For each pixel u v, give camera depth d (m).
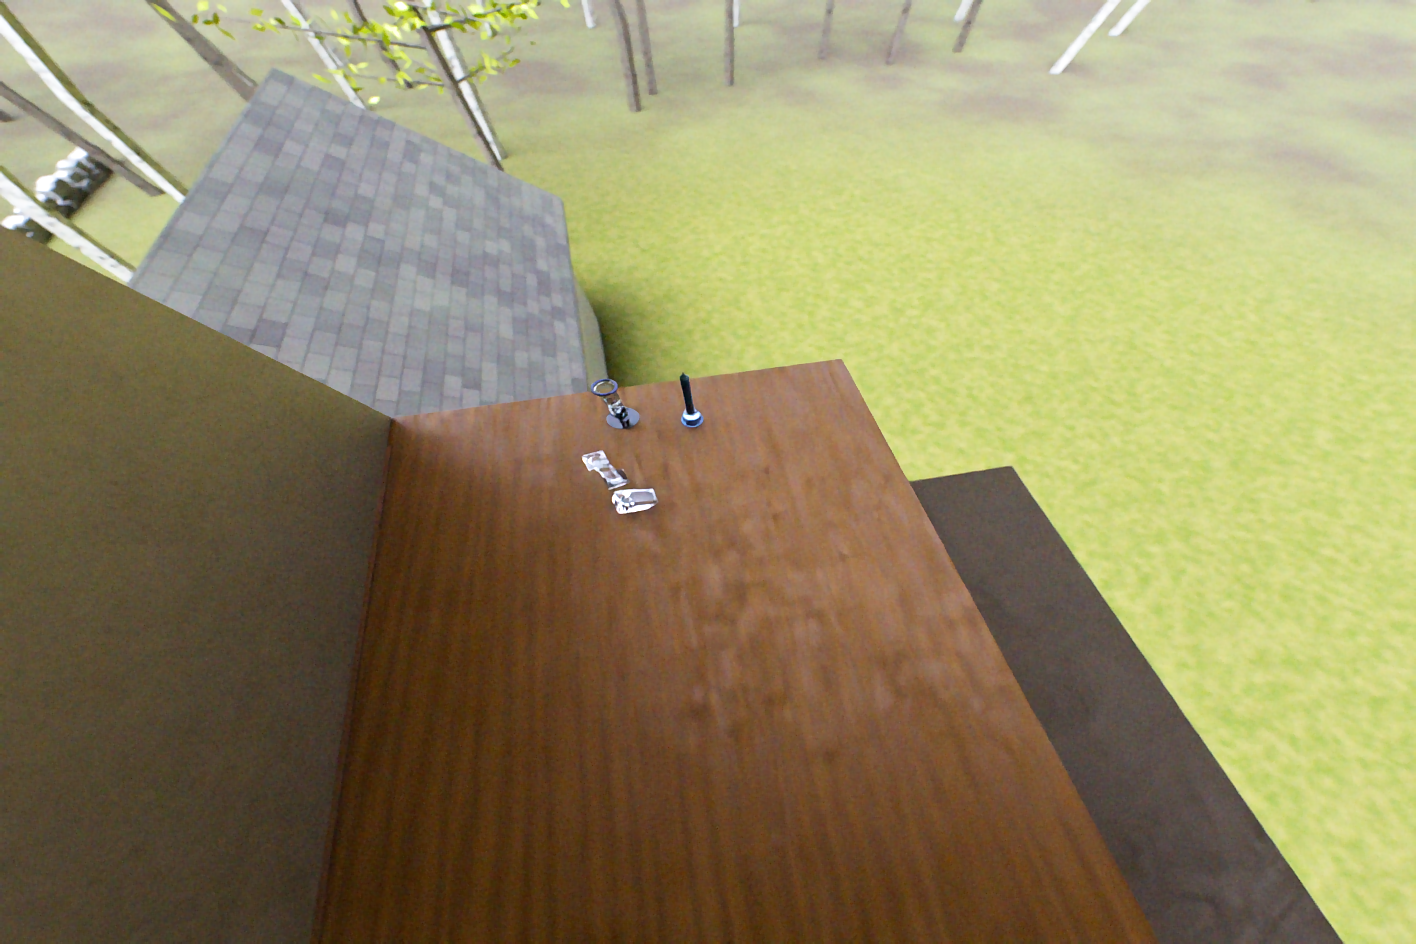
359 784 0.770
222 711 0.637
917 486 2.729
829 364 1.266
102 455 0.581
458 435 1.148
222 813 0.606
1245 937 1.710
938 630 0.893
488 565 0.970
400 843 0.729
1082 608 2.347
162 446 0.650
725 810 0.748
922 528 1.006
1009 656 2.230
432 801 0.757
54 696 0.488
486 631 0.899
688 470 1.089
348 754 0.792
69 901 0.462
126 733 0.535
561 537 1.002
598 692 0.840
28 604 0.487
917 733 0.802
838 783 0.765
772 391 1.216
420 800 0.758
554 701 0.833
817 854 0.718
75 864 0.472
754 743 0.796
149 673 0.570
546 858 0.718
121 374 0.624
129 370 0.634
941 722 0.811
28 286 0.554
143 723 0.552
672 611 0.916
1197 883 1.790
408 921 0.681
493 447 1.129
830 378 1.239
